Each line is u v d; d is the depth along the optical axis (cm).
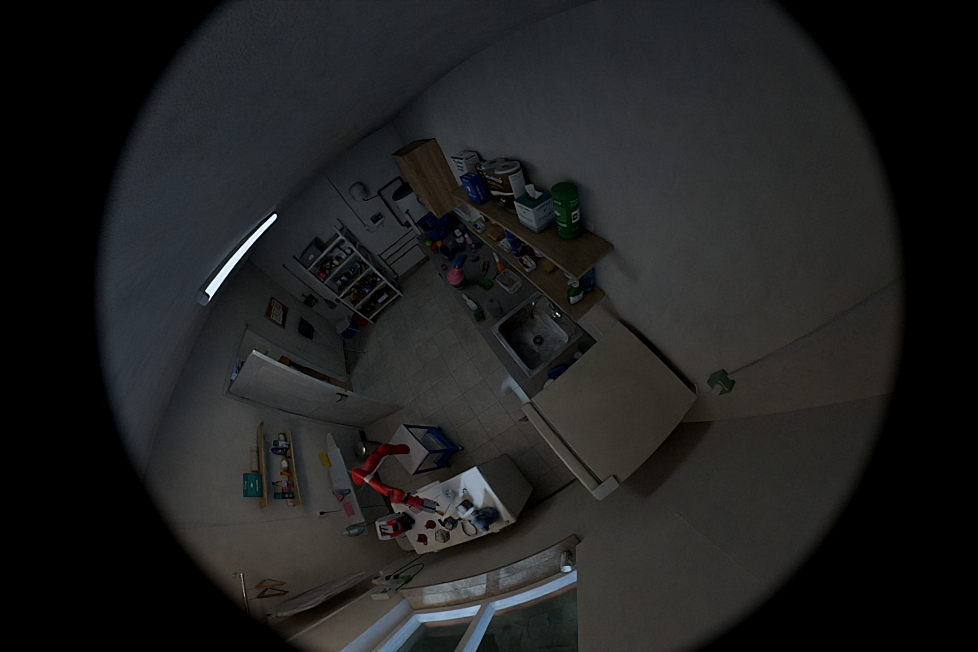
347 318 337.6
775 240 16.6
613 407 69.2
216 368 72.4
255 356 82.5
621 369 76.6
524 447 182.0
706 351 49.3
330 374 264.3
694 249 38.7
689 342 56.5
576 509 83.4
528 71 38.8
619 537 36.5
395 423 231.6
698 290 43.7
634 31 13.2
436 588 37.3
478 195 102.2
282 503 58.3
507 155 84.7
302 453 117.3
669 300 57.7
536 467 165.9
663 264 52.4
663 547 19.9
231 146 9.1
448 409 228.0
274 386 108.6
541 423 75.3
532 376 138.3
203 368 58.3
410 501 78.0
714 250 32.9
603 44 19.5
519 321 181.3
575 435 68.0
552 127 52.3
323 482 112.8
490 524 85.4
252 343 223.0
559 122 48.6
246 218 42.3
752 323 28.4
